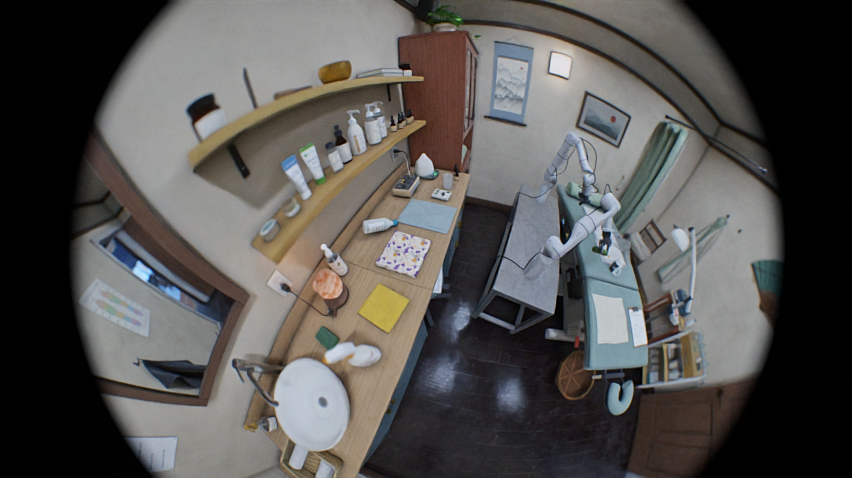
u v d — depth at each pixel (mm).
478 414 917
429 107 931
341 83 322
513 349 1232
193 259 164
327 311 658
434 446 756
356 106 611
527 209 1313
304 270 634
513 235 1144
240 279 339
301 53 230
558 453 480
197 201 166
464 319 1447
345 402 348
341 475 207
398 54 644
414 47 584
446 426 873
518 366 1131
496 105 1258
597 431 466
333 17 196
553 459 453
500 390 1025
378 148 663
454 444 758
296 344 553
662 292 793
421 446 758
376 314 646
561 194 1431
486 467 567
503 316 1430
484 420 875
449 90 796
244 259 351
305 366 435
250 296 379
